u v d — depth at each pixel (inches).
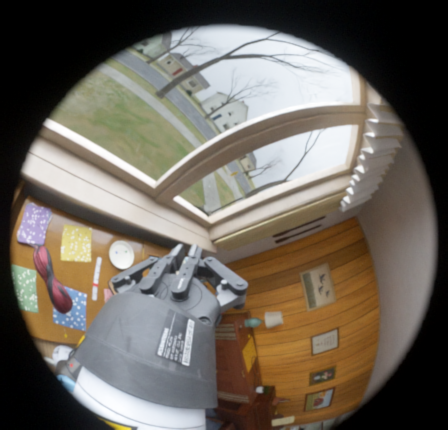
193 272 4.21
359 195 16.27
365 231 34.09
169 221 24.45
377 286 25.79
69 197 7.13
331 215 34.94
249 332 46.97
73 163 6.75
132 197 17.28
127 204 16.16
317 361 30.54
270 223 29.58
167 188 20.16
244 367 33.00
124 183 16.04
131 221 16.33
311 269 46.40
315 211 26.82
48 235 5.02
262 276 57.31
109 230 15.01
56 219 6.37
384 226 20.16
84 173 8.95
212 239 35.95
